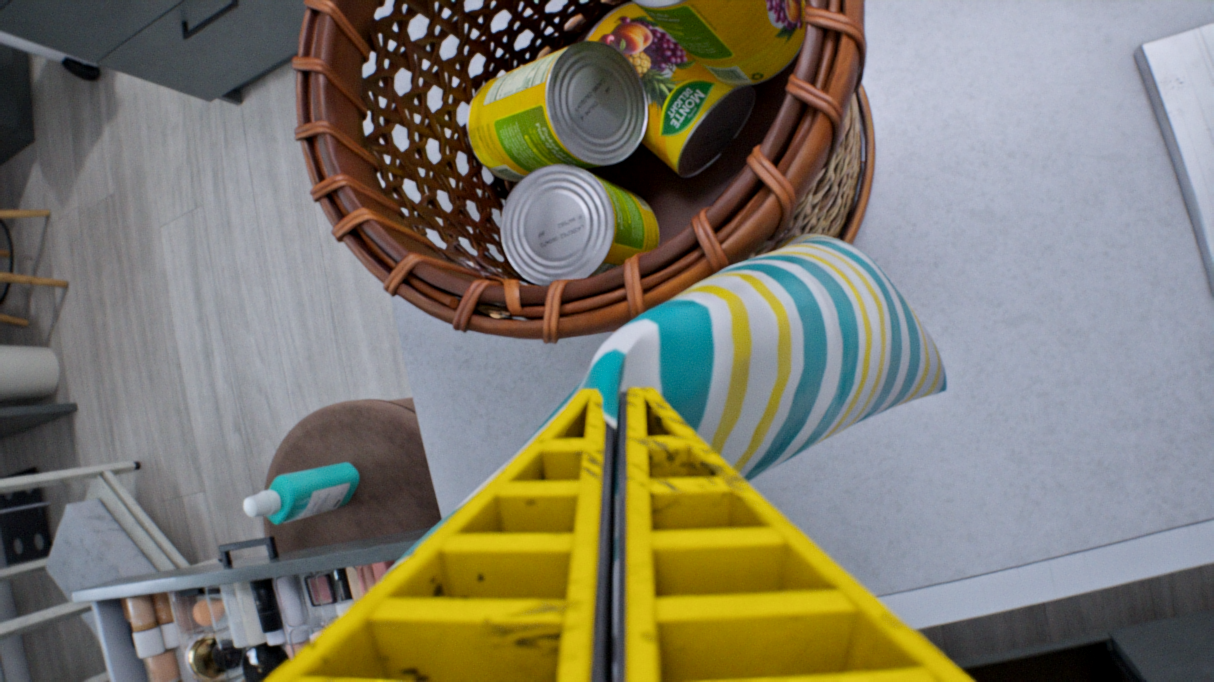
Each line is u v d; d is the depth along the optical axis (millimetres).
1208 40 428
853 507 526
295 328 1778
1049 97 479
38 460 2176
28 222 2196
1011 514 489
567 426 104
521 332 314
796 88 272
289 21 1527
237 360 1846
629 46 473
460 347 632
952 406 504
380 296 1691
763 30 401
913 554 512
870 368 228
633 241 486
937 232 507
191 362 1907
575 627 64
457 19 457
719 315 143
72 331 2102
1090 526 471
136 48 1435
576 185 454
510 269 483
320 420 1204
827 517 533
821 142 274
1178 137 436
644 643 61
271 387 1805
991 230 494
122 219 2016
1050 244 481
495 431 621
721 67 432
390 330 1682
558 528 88
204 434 1891
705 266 286
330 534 1193
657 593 78
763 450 187
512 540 77
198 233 1899
